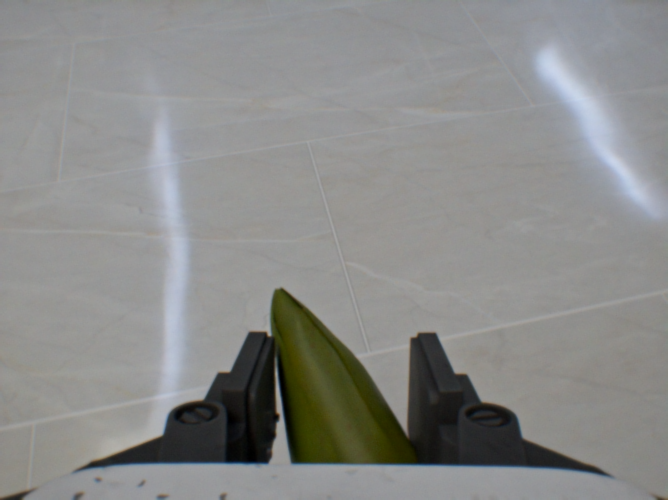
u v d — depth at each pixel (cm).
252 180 33.3
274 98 38.0
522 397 24.9
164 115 37.1
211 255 30.0
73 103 38.0
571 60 40.2
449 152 34.5
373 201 32.2
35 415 24.7
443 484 8.2
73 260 29.9
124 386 25.5
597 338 26.6
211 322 27.5
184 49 41.7
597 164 33.8
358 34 42.6
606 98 37.6
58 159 34.7
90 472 8.6
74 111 37.5
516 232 30.6
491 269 29.2
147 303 28.2
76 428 24.3
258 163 34.2
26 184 33.4
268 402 14.8
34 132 36.3
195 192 32.8
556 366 25.8
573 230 30.7
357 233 30.8
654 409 24.5
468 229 30.8
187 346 26.7
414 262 29.5
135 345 26.8
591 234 30.5
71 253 30.2
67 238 30.8
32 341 27.0
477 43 41.6
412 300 28.1
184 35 42.9
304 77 39.4
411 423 15.6
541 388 25.2
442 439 11.9
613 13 44.1
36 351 26.6
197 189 32.9
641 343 26.4
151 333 27.2
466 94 38.0
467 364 25.9
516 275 28.9
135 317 27.7
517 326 27.1
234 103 37.7
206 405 12.3
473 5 44.9
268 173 33.7
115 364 26.2
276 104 37.6
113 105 37.8
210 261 29.7
